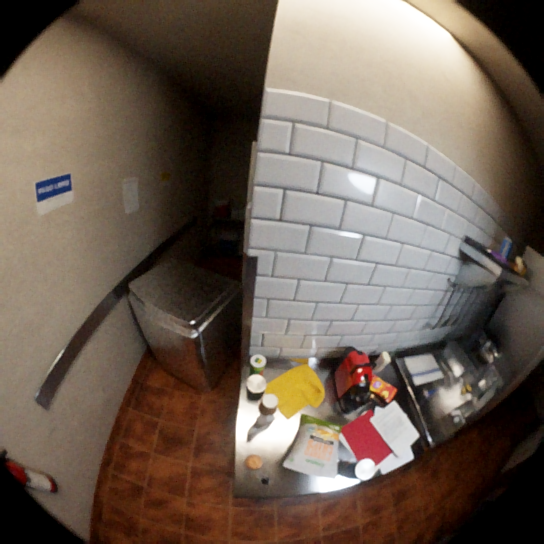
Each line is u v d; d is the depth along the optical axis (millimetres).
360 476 334
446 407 551
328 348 901
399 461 392
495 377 504
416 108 342
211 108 2309
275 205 545
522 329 448
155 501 431
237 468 440
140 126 1036
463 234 561
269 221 572
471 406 396
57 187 489
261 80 1347
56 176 458
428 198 507
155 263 1837
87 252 838
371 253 623
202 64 956
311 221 568
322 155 465
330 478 345
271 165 484
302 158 475
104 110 594
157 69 831
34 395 252
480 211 490
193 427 1124
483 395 487
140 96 850
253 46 731
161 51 608
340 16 175
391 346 937
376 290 709
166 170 1716
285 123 421
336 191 519
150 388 1330
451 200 492
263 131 433
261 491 358
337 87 354
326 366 931
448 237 576
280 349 893
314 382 822
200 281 1351
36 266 431
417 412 600
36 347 377
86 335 789
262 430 575
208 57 847
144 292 1139
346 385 711
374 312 774
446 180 456
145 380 1385
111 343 1080
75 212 678
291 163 481
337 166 482
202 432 1103
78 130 479
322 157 469
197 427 1133
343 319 788
